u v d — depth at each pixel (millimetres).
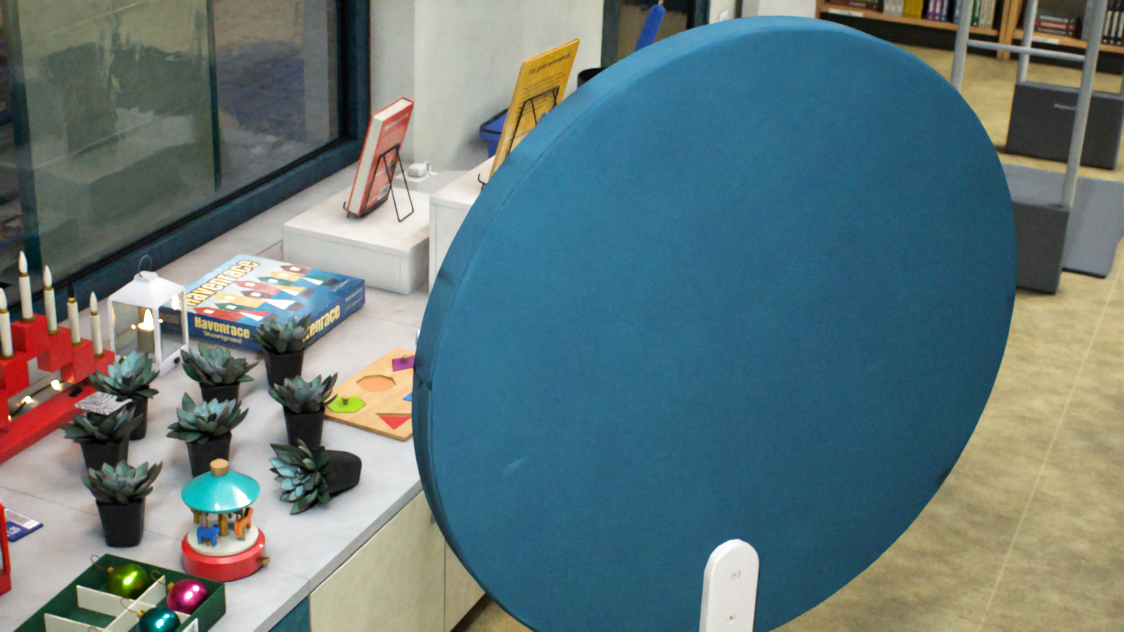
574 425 2334
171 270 3543
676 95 2206
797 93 2294
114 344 3084
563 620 2463
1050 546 3519
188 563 2481
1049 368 4322
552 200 2180
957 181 2491
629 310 2303
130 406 2827
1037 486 3752
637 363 2344
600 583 2467
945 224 2512
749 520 2557
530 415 2293
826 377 2519
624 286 2283
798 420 2526
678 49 2199
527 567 2392
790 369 2479
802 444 2548
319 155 4096
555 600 2440
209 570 2465
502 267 2184
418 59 4148
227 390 2891
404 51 4134
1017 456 3878
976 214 2534
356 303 3376
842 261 2446
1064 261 4986
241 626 2377
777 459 2536
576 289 2249
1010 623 3252
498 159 3347
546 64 3326
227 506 2435
